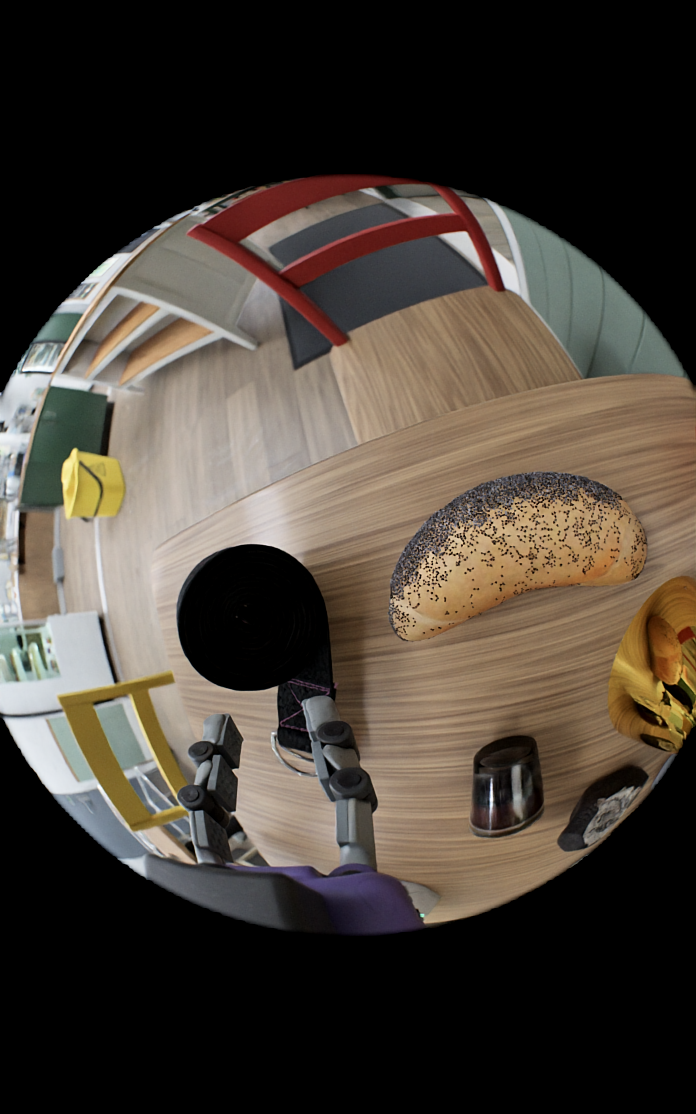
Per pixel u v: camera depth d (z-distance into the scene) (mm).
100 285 1493
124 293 537
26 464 1194
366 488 196
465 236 744
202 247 667
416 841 179
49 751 927
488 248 272
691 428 84
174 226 408
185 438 1439
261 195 135
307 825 227
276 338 1183
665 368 181
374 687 196
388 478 190
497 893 124
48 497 1791
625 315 200
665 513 111
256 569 166
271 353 1192
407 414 483
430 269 853
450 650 175
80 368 1150
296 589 176
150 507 1587
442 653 177
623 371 360
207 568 152
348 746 104
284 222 1243
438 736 177
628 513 104
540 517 115
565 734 139
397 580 150
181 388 1497
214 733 110
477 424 165
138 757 1710
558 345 354
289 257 1175
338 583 205
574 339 512
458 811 166
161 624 301
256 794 253
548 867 108
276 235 1258
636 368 297
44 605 2557
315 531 212
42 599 2545
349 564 202
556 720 143
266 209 182
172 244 519
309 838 227
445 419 173
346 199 1004
